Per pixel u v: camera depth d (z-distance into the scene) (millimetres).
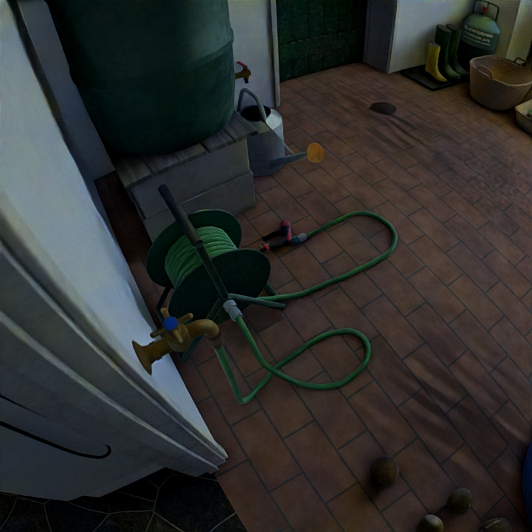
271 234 1435
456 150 1730
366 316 1230
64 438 544
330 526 853
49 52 1230
